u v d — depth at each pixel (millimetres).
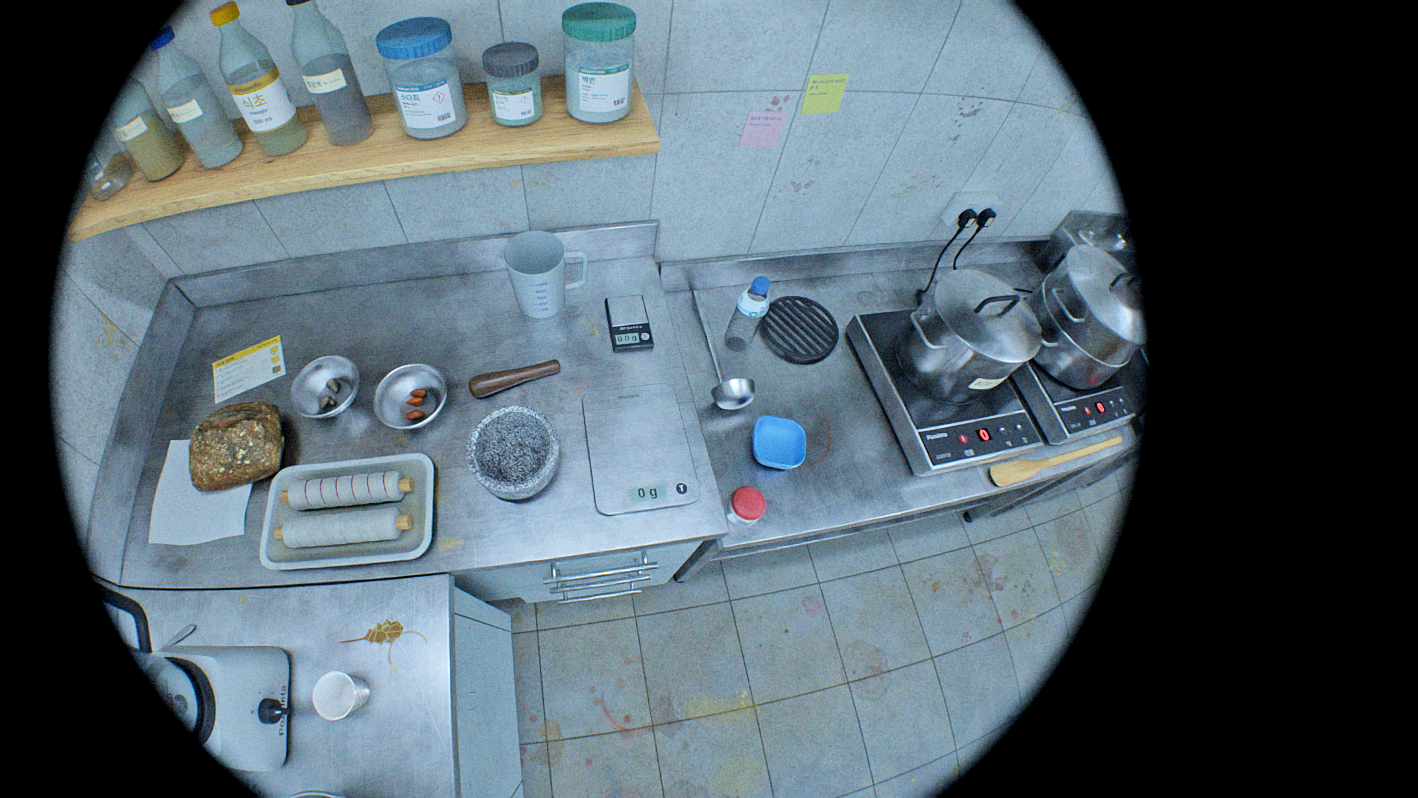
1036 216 1123
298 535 680
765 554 1516
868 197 1016
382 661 632
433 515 748
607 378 886
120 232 775
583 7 569
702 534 734
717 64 735
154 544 703
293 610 664
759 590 1456
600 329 948
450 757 570
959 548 1507
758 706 1279
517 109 610
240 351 918
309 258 933
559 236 975
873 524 1397
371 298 991
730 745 1226
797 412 993
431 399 858
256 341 931
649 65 725
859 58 743
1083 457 923
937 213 1080
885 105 823
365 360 907
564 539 730
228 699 486
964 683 1274
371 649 640
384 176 605
